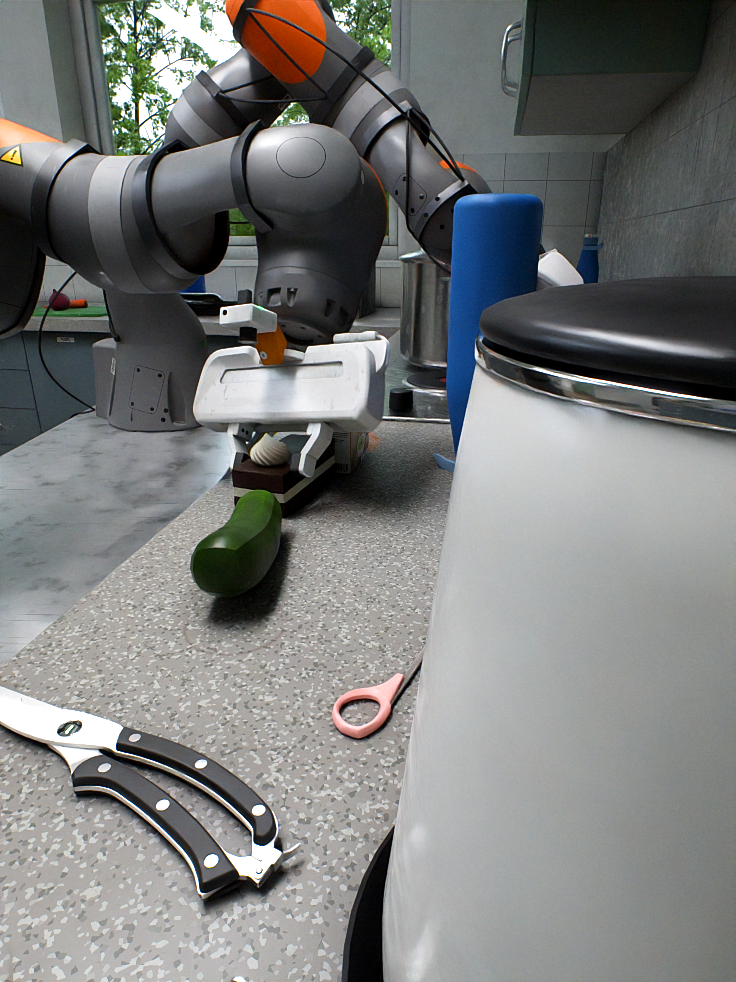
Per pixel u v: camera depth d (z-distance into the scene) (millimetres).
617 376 90
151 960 211
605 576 89
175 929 221
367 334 557
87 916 225
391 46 2279
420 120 918
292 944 217
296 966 210
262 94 994
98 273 630
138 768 290
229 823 263
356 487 630
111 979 205
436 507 583
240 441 602
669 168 1292
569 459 92
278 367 583
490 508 109
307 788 280
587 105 1438
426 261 1119
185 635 390
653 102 1398
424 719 141
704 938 89
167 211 575
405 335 1216
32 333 2145
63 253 629
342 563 480
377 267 2400
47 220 608
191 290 2301
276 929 221
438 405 928
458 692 122
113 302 1120
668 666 84
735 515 76
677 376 78
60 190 594
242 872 235
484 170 2211
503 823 111
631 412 83
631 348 82
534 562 99
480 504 112
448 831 127
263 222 559
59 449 1070
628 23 1125
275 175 535
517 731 106
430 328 1159
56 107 2412
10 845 252
